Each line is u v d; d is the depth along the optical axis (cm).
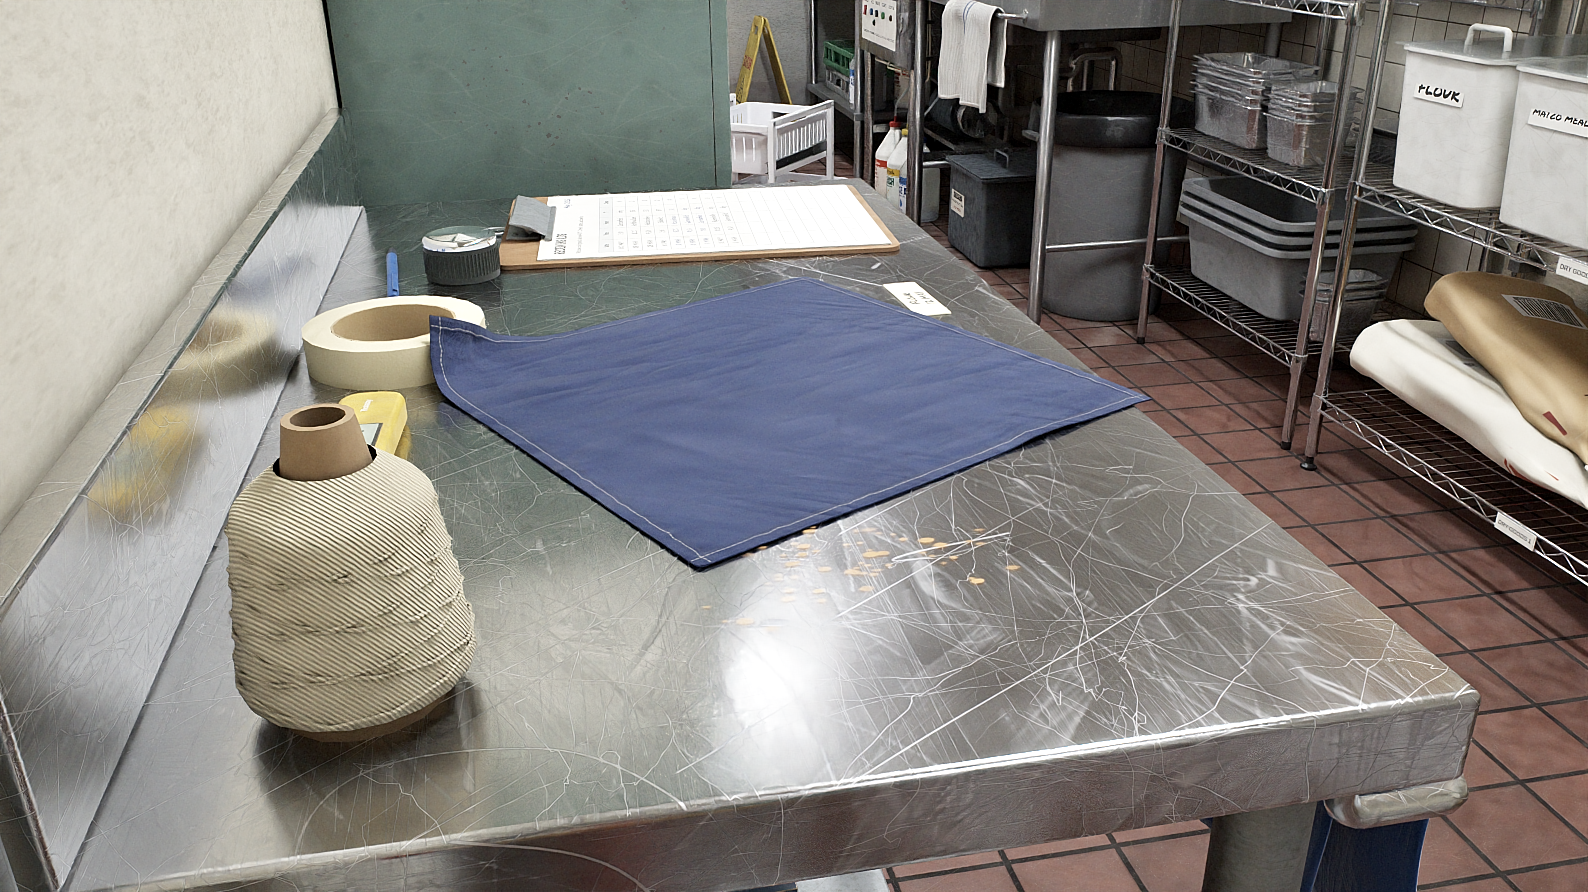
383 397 69.3
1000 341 81.4
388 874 39.6
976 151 456.7
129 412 48.4
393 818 40.6
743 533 57.5
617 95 126.9
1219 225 305.4
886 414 70.1
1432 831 169.5
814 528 58.3
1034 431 67.4
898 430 68.1
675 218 109.9
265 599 41.5
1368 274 281.3
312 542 40.8
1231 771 45.0
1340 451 280.8
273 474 42.3
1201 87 311.5
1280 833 50.6
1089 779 43.8
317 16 115.0
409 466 44.7
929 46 435.4
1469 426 231.5
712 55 127.2
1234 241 303.7
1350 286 274.6
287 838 39.8
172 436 52.5
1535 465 215.6
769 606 52.1
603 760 43.1
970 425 68.6
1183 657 48.3
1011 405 71.1
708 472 63.6
